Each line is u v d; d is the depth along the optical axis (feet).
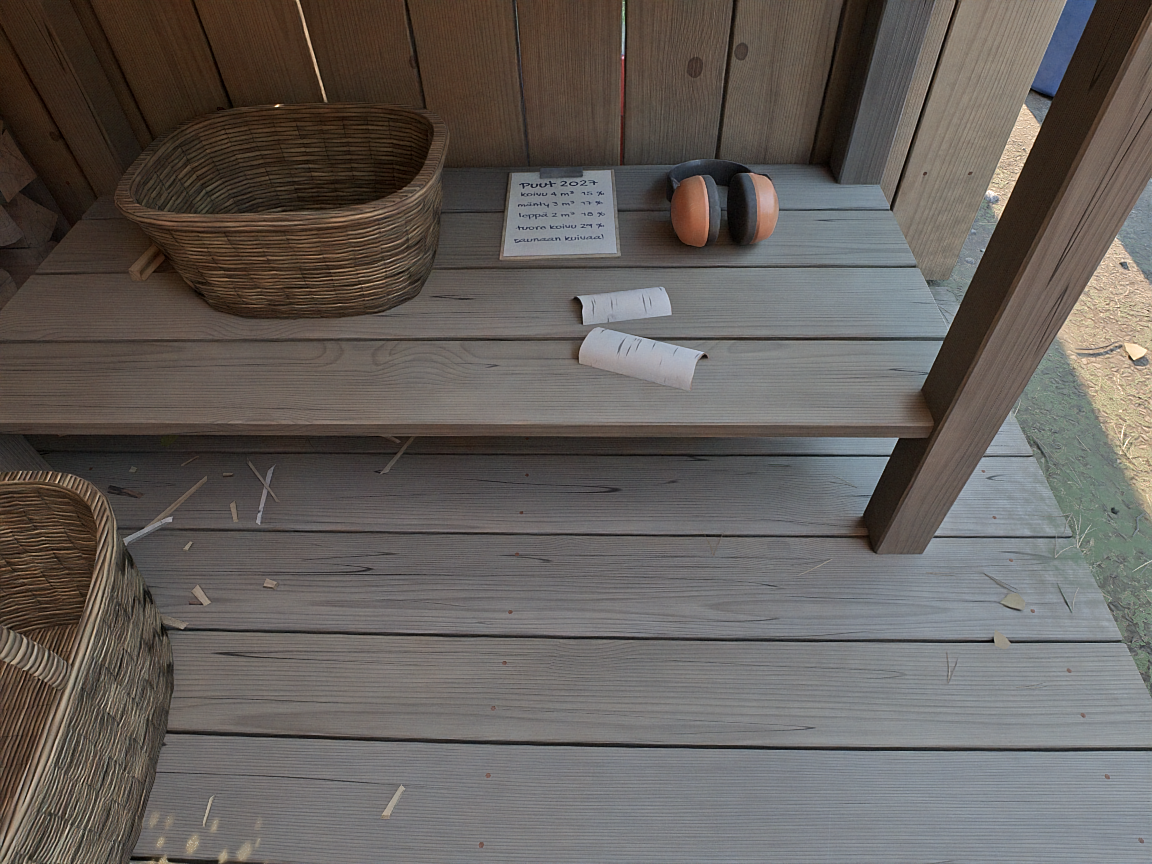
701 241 2.813
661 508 2.979
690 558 2.817
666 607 2.682
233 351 2.608
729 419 2.317
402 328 2.663
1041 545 2.804
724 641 2.589
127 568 2.207
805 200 3.160
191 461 3.218
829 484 3.034
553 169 3.327
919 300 2.685
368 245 2.429
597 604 2.698
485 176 3.374
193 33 3.031
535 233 3.017
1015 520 2.885
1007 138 3.267
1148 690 2.425
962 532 2.856
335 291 2.579
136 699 2.166
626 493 3.035
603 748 2.352
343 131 2.891
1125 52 1.410
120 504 3.071
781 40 2.990
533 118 3.279
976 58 3.011
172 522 3.001
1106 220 1.677
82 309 2.804
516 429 2.358
